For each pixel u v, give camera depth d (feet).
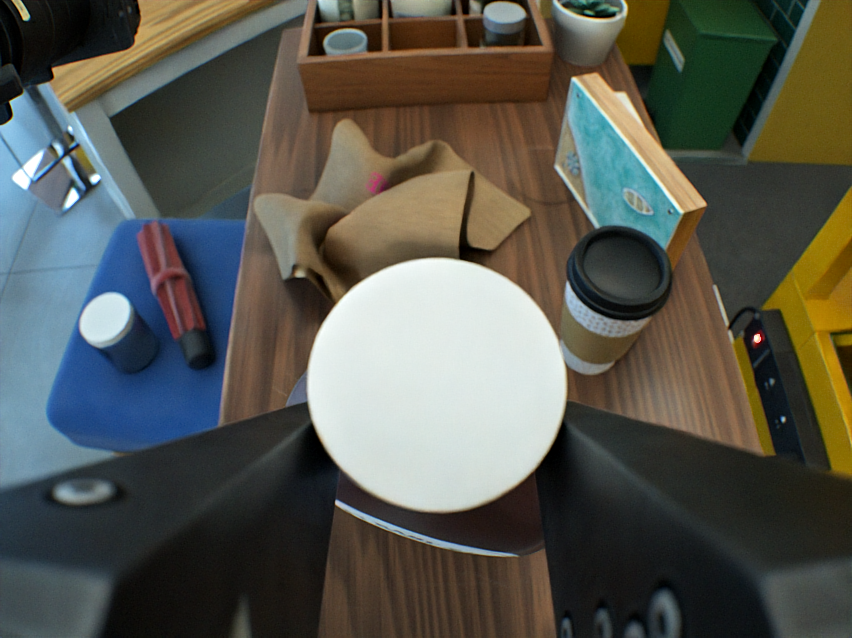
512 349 0.302
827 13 4.678
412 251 1.354
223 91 4.719
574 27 1.860
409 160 1.545
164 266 2.633
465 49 1.745
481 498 0.279
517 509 0.538
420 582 1.164
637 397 1.360
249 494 0.198
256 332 1.482
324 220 1.416
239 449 0.232
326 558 0.333
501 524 0.532
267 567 0.214
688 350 1.419
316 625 0.296
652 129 1.836
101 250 6.048
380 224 1.338
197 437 0.254
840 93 5.518
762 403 2.158
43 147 7.034
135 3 1.226
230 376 1.420
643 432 0.259
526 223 1.638
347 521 1.234
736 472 0.180
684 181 1.271
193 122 4.716
